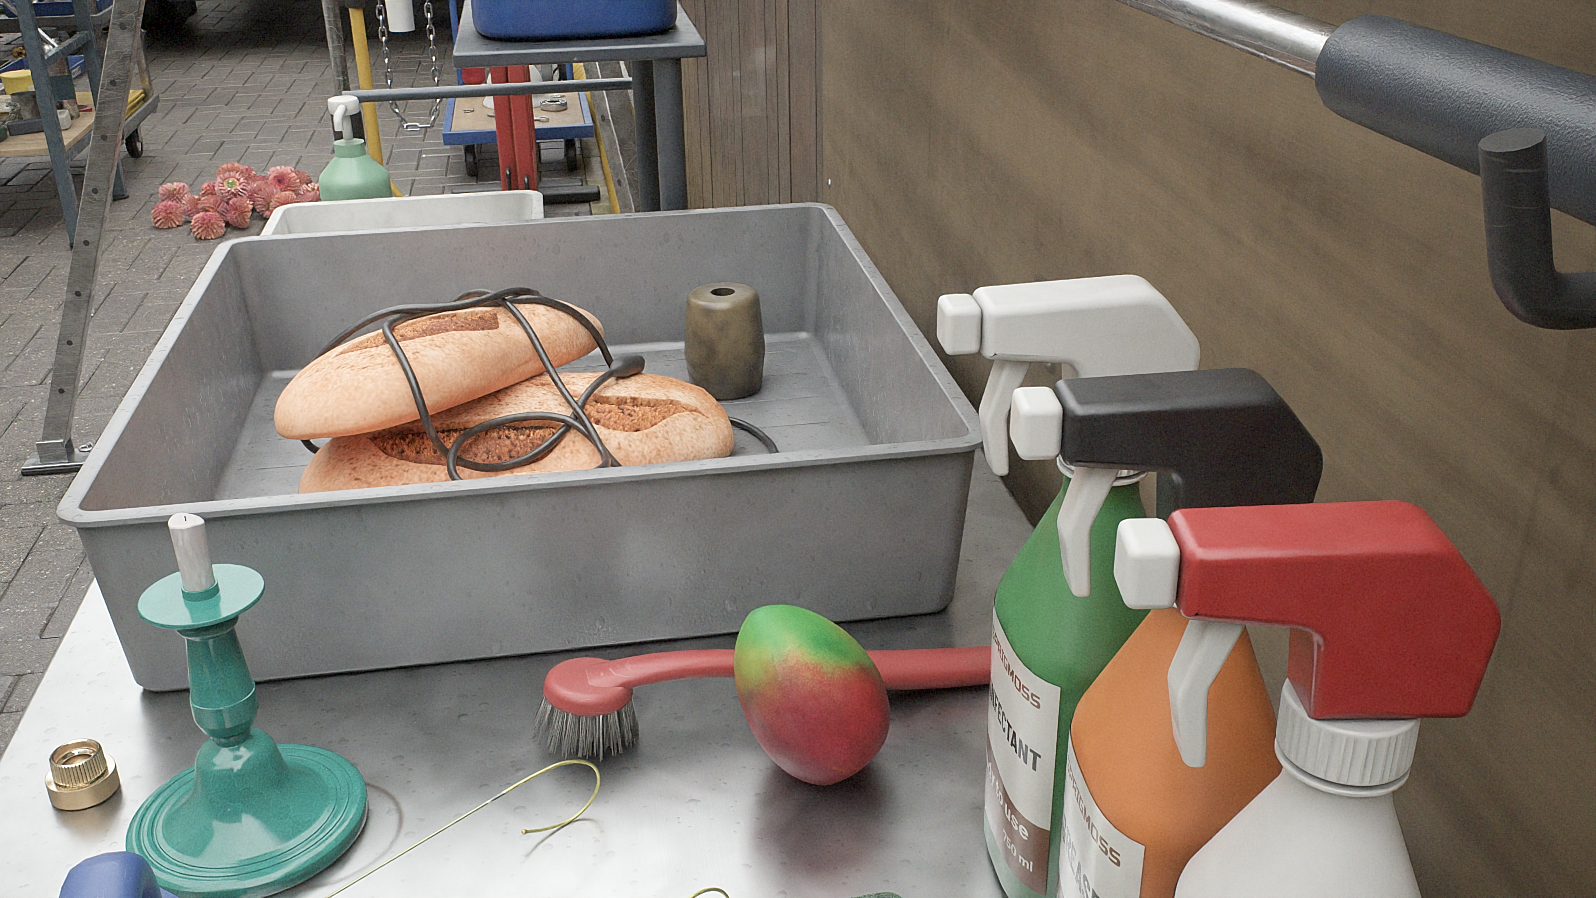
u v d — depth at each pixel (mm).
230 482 970
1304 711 379
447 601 758
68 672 778
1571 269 443
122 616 731
